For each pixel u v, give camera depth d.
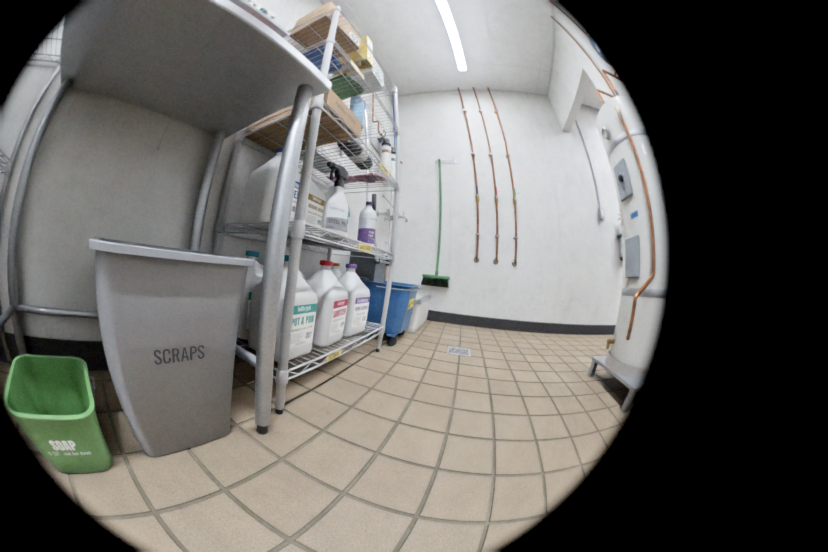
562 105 0.820
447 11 0.752
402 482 0.249
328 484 0.259
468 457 0.273
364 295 0.899
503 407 0.436
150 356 0.244
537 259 1.343
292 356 0.574
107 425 0.212
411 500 0.191
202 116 0.556
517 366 0.720
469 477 0.206
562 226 1.168
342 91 0.882
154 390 0.242
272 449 0.352
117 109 0.372
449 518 0.112
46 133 0.181
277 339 0.549
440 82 1.800
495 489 0.134
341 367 0.868
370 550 0.082
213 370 0.342
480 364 0.836
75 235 0.348
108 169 0.409
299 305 0.583
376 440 0.406
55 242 0.290
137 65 0.258
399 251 2.195
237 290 0.377
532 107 1.242
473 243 1.759
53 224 0.279
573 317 0.997
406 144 2.219
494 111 1.550
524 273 1.420
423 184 2.092
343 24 0.719
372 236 1.069
